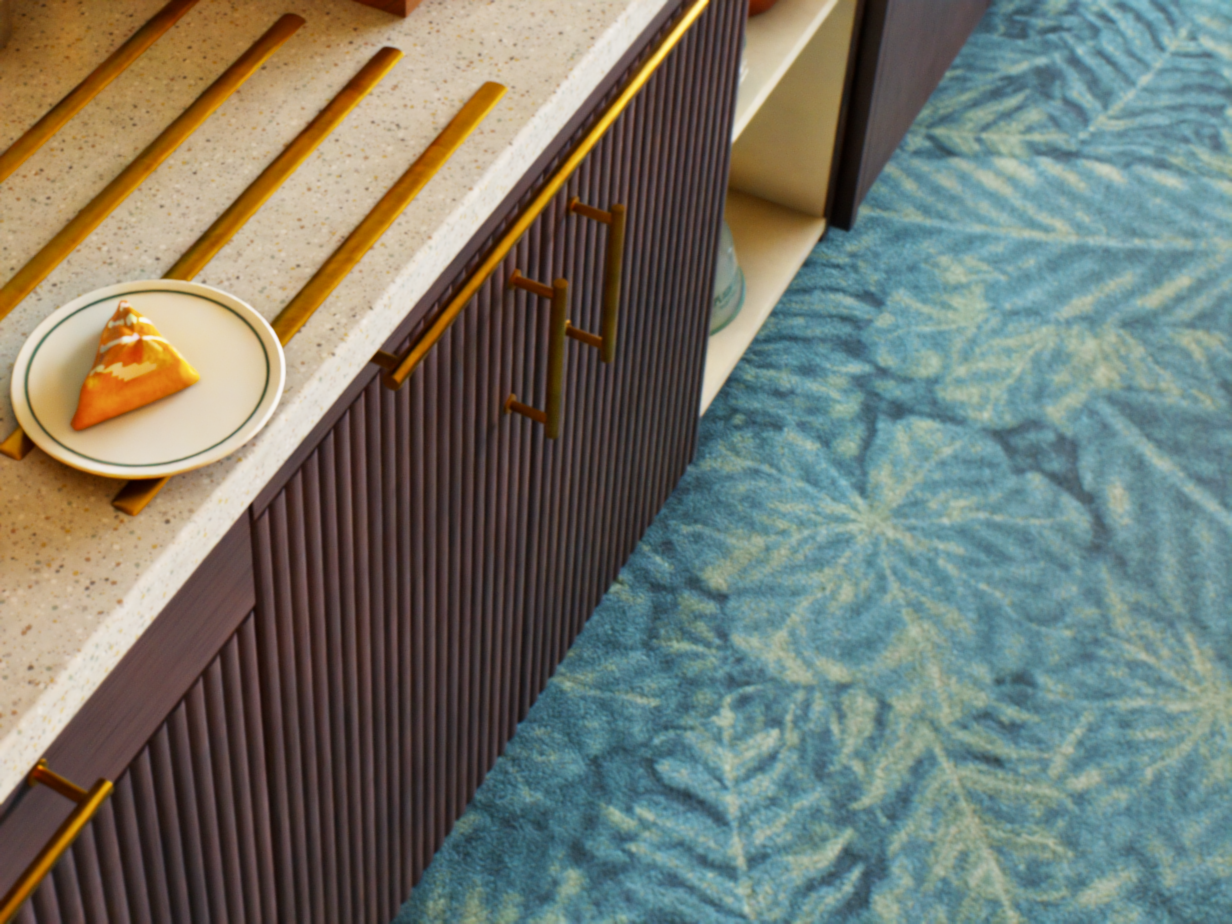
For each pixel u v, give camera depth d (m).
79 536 1.171
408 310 1.333
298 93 1.454
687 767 2.103
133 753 1.309
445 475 1.623
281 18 1.515
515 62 1.464
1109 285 2.568
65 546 1.167
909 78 2.551
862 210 2.696
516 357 1.675
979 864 2.004
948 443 2.396
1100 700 2.131
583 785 2.095
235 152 1.411
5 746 1.073
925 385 2.465
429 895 2.017
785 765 2.098
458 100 1.437
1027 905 1.970
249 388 1.230
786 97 2.442
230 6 1.535
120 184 1.388
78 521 1.180
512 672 1.950
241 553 1.349
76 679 1.112
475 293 1.416
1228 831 2.013
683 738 2.129
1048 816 2.037
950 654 2.183
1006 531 2.298
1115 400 2.429
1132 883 1.980
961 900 1.978
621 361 1.919
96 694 1.239
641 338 1.952
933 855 2.014
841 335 2.533
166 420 1.215
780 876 2.008
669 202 1.886
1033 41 2.931
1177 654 2.166
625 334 1.911
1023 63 2.896
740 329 2.384
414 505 1.589
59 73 1.488
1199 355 2.473
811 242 2.490
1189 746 2.085
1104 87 2.847
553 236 1.663
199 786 1.416
